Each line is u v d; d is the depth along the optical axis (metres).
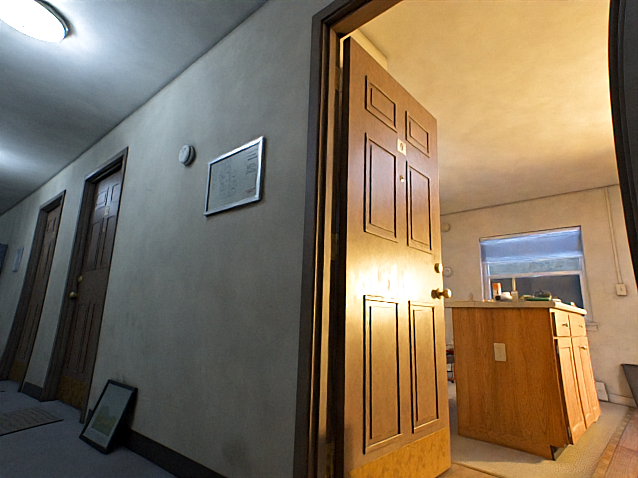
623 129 0.853
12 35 2.397
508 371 2.400
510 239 5.113
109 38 2.311
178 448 1.795
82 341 3.142
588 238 4.437
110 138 3.421
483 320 2.556
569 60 2.385
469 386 2.541
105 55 2.458
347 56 1.691
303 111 1.627
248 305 1.640
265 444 1.414
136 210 2.701
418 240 1.972
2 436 2.487
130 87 2.781
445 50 2.304
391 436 1.565
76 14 2.167
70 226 3.780
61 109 3.128
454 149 3.586
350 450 1.357
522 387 2.333
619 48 0.894
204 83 2.329
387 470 1.512
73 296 3.412
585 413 2.615
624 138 0.848
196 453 1.693
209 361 1.758
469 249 5.348
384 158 1.799
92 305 3.164
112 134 3.402
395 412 1.600
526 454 2.232
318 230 1.448
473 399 2.509
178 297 2.067
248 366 1.563
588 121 3.063
